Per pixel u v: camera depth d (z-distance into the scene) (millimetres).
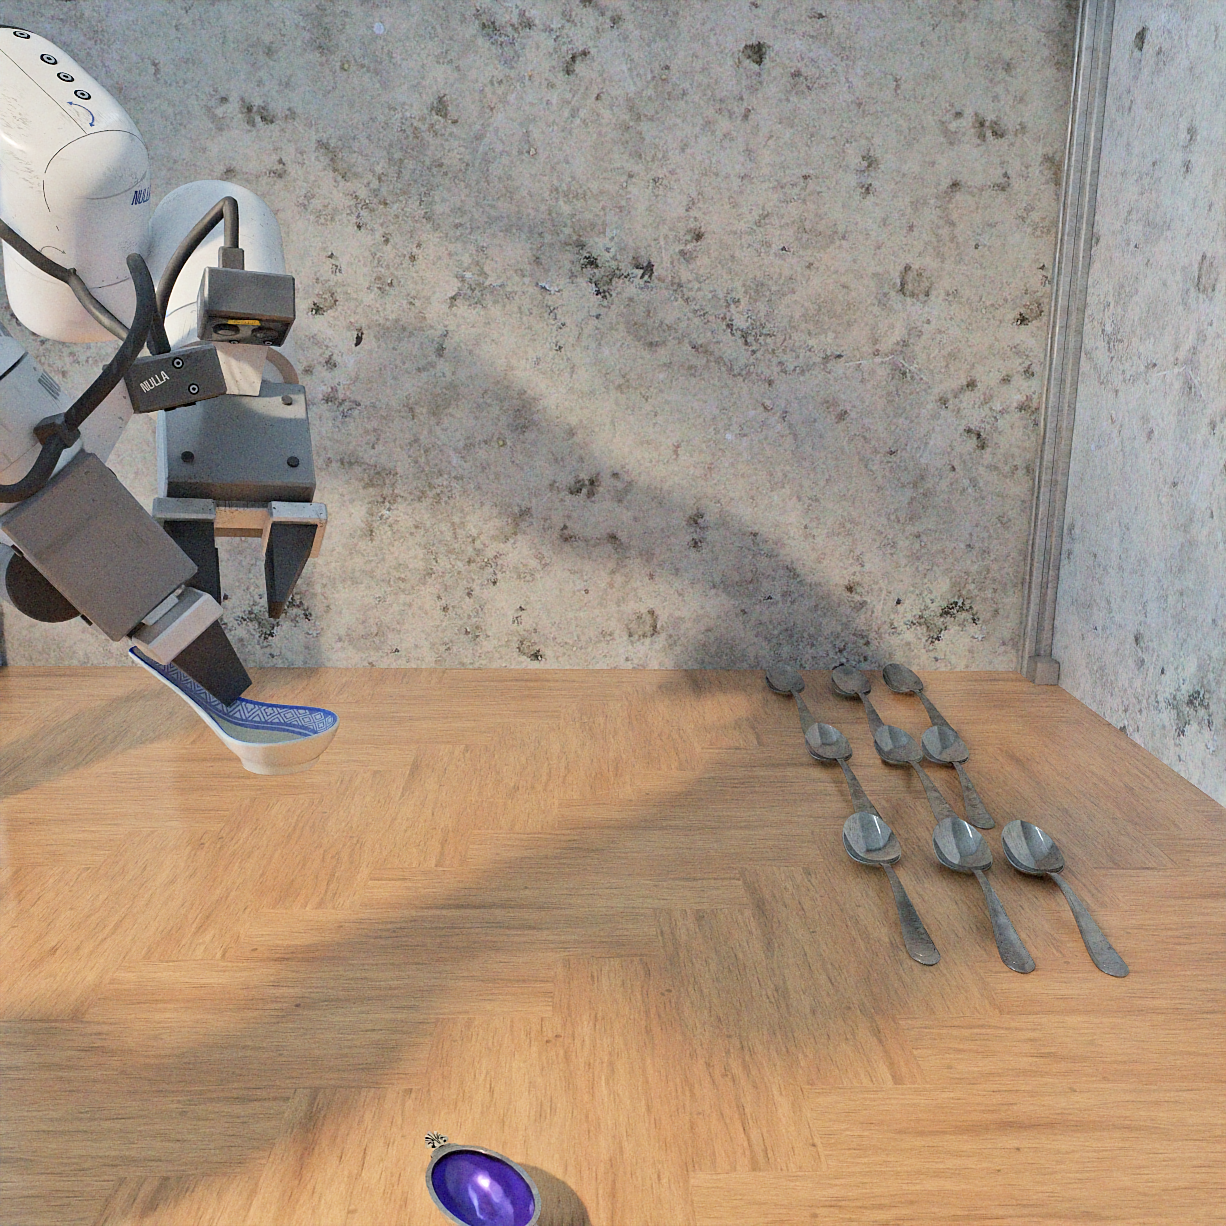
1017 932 820
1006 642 1444
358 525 1389
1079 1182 579
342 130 1294
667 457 1382
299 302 1332
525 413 1366
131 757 1123
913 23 1287
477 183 1310
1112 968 770
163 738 1175
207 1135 604
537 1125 615
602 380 1361
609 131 1302
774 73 1294
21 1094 633
